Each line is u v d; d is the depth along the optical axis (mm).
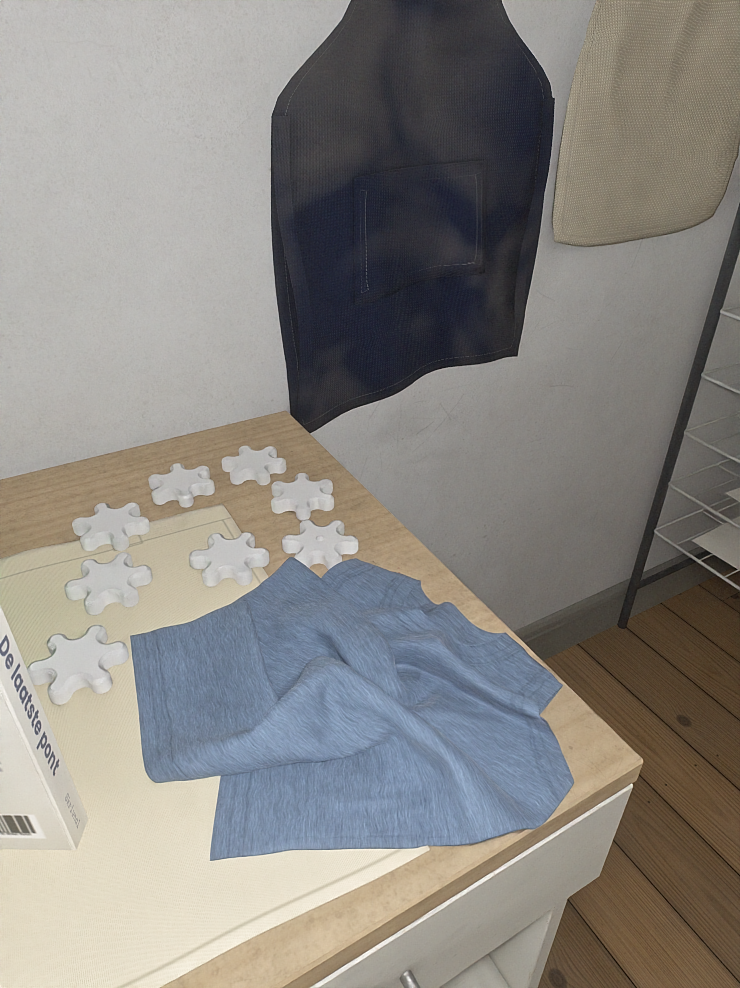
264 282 802
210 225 740
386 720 448
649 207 1014
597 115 882
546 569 1414
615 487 1393
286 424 843
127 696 499
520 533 1306
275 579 594
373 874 396
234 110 696
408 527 1138
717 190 1067
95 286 712
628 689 1499
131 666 522
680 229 1074
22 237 658
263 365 855
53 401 748
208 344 805
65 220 669
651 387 1287
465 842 409
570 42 849
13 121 611
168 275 744
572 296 1066
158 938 367
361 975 397
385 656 497
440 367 987
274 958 361
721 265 1183
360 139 754
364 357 904
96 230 687
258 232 770
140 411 804
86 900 383
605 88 868
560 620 1521
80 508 692
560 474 1278
